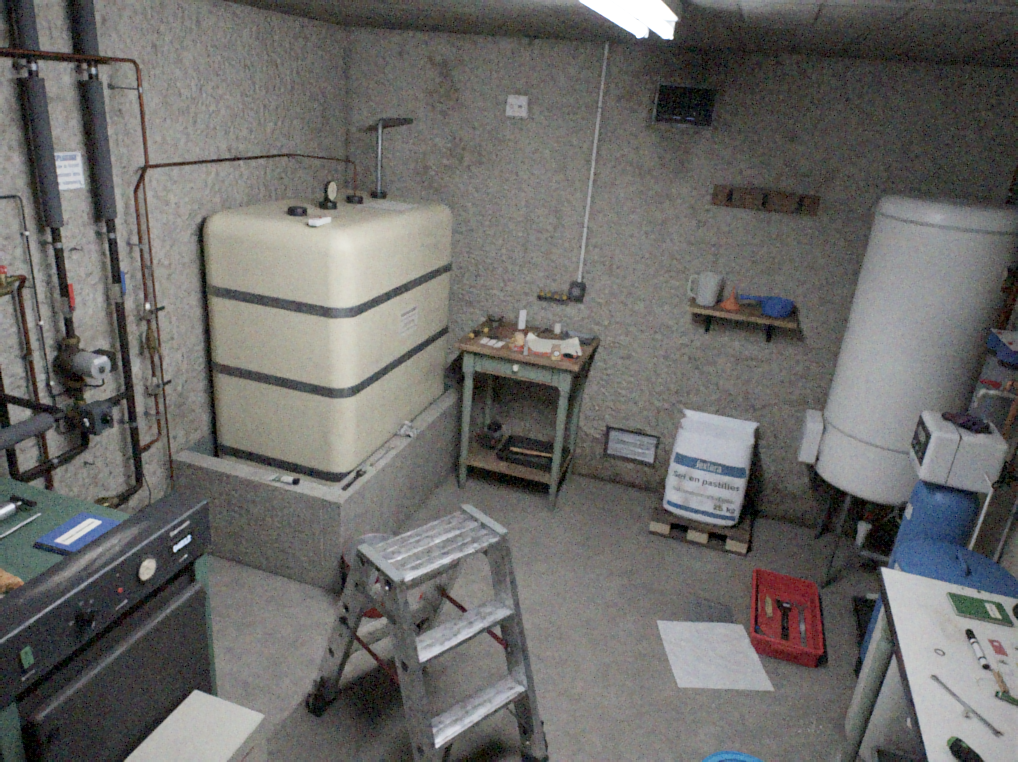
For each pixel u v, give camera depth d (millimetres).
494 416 4337
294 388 3128
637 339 3902
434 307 3782
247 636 2846
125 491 2904
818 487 3844
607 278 3848
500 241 3975
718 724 2623
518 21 2820
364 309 3056
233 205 3286
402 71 3851
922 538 2571
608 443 4183
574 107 3630
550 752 2454
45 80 2333
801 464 3832
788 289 3573
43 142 2273
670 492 3680
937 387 2970
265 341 3103
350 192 3842
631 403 4019
